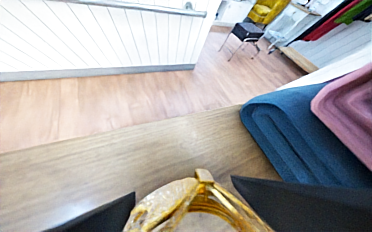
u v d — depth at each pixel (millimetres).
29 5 468
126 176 72
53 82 859
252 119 104
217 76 1302
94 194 65
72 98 826
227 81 1292
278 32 2018
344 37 1416
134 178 73
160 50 882
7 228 53
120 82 984
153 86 1036
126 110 863
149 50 854
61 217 58
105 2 474
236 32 1251
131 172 74
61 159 70
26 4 463
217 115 112
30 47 622
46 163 68
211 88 1179
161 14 632
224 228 69
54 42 629
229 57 1573
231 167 89
